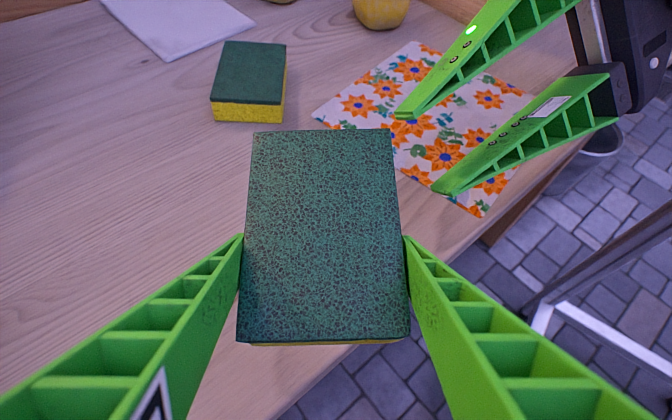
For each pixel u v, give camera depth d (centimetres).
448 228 31.2
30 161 32.9
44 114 36.5
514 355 9.1
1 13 44.7
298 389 23.3
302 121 38.0
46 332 24.4
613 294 118.4
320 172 16.7
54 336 24.3
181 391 9.1
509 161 19.0
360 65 44.5
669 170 153.0
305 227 15.6
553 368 8.6
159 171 33.0
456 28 51.0
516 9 17.2
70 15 47.4
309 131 17.7
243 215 30.8
